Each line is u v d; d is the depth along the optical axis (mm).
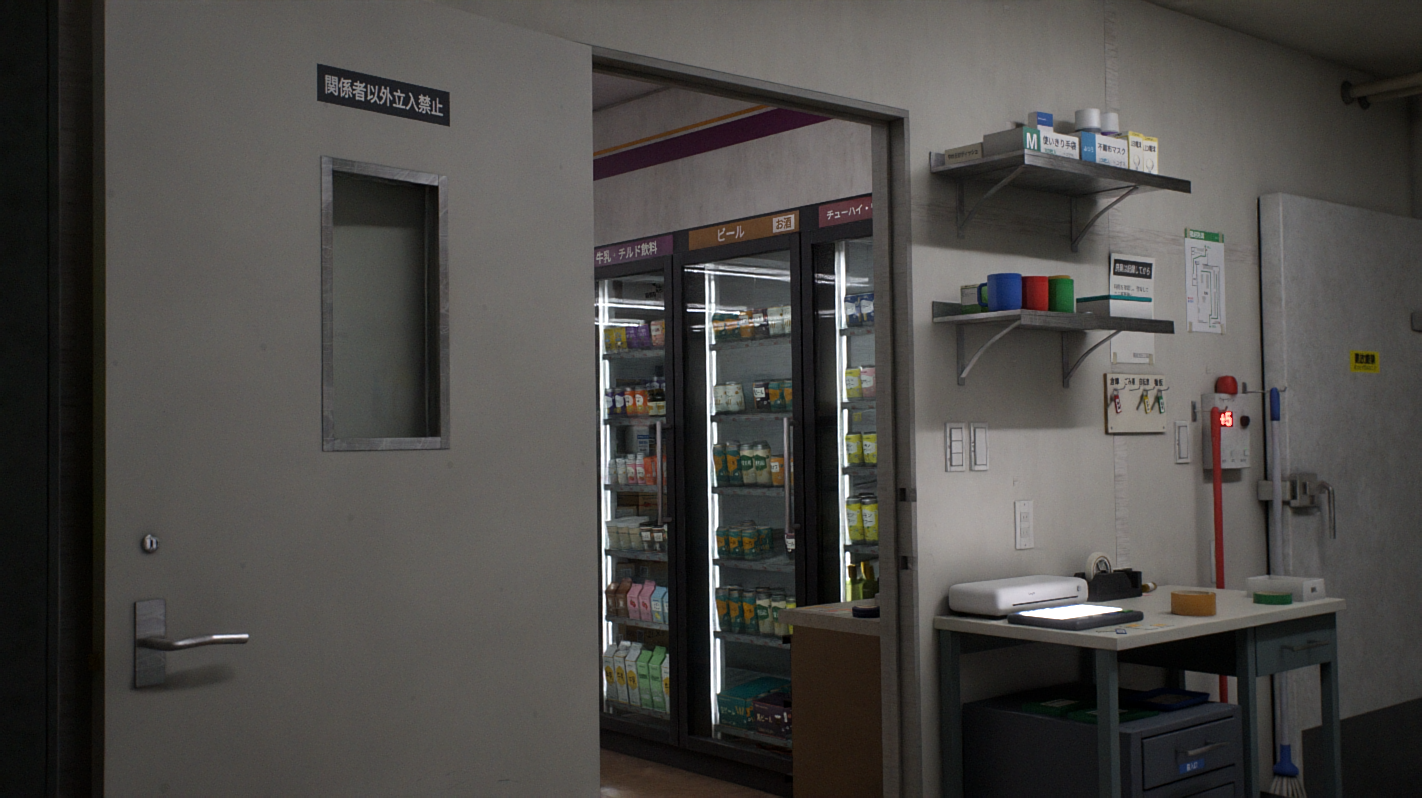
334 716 2223
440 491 2390
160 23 2049
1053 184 3569
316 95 2237
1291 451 4282
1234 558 4210
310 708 2192
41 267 363
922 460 3337
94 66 2008
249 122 2149
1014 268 3587
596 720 2639
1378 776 4554
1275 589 3592
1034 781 3206
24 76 363
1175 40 4103
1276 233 4307
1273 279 4312
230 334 2113
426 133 2394
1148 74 4008
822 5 3176
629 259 5778
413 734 2333
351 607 2253
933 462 3362
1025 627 3139
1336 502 4449
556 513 2582
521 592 2514
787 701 3754
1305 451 4337
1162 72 4054
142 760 1993
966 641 3345
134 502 1996
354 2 2296
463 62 2458
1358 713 4488
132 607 1989
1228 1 4024
